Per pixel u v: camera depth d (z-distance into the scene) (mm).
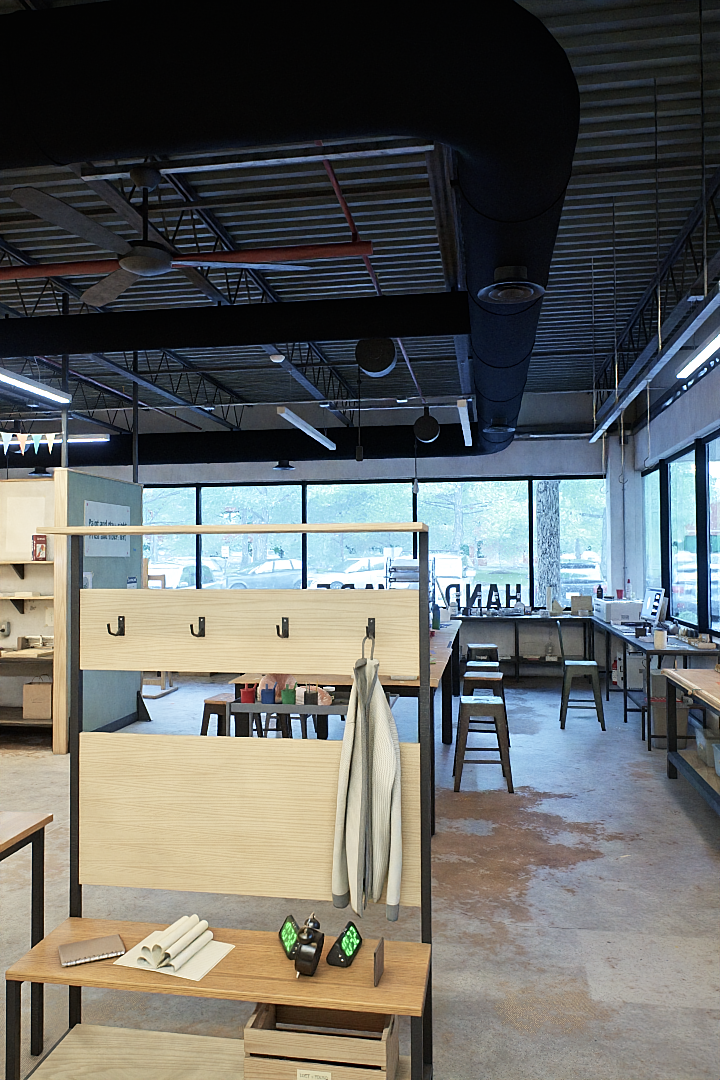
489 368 5658
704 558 7650
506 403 6868
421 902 2442
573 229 5644
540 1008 2878
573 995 2962
